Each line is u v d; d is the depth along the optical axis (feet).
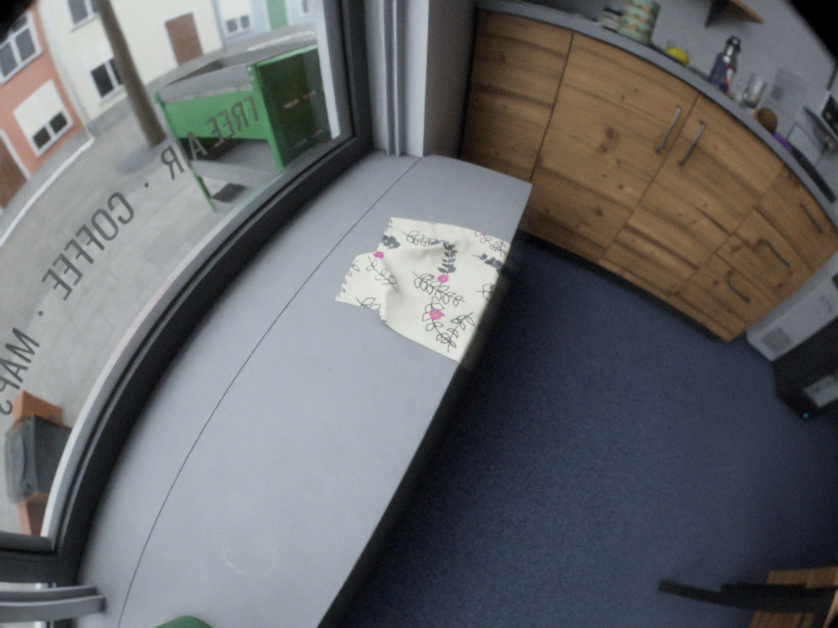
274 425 1.272
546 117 2.211
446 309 1.567
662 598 1.689
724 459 2.396
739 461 2.337
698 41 1.154
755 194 1.367
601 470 2.527
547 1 1.894
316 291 1.620
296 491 1.138
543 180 2.842
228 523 1.038
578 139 2.234
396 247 1.769
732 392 2.840
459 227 1.865
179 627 0.612
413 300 1.586
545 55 1.664
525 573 2.091
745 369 3.009
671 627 1.425
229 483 1.128
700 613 1.389
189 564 0.904
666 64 1.082
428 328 1.512
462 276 1.672
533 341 3.216
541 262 3.774
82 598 0.474
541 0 1.917
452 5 1.282
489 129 2.618
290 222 1.900
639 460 2.541
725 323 2.693
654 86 1.355
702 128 1.295
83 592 0.533
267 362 1.417
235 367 1.399
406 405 1.334
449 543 2.266
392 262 1.693
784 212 1.189
